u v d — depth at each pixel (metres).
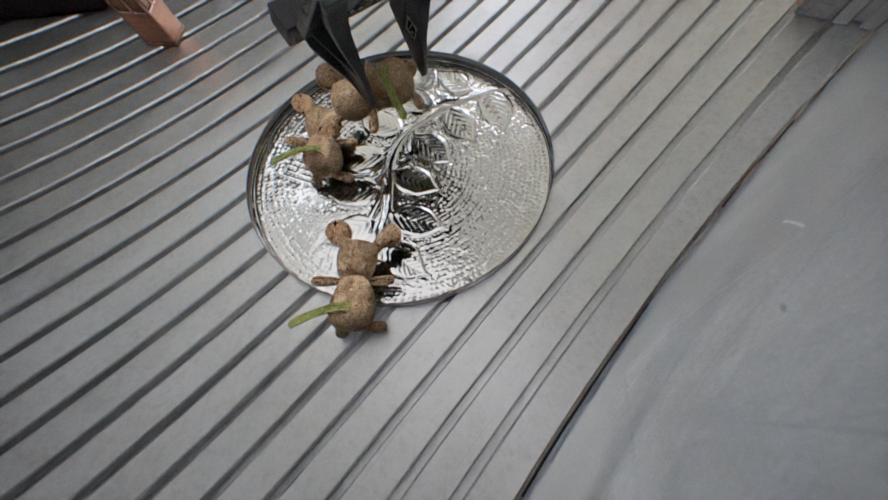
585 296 0.387
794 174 0.285
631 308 0.379
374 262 0.382
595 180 0.461
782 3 0.538
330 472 0.336
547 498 0.255
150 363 0.388
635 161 0.454
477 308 0.388
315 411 0.357
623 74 0.514
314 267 0.420
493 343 0.372
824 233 0.175
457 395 0.354
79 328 0.409
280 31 0.395
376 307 0.396
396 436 0.343
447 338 0.377
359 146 0.491
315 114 0.452
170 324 0.408
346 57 0.334
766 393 0.126
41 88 0.554
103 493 0.347
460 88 0.524
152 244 0.446
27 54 0.580
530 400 0.349
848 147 0.237
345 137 0.500
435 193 0.453
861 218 0.160
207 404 0.368
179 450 0.354
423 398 0.355
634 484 0.160
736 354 0.158
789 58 0.500
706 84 0.495
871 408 0.095
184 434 0.359
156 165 0.495
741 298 0.194
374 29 0.587
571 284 0.393
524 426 0.340
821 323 0.129
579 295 0.388
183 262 0.434
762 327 0.157
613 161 0.471
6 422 0.377
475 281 0.388
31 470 0.359
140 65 0.570
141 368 0.387
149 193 0.479
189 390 0.375
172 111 0.533
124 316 0.414
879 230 0.145
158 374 0.384
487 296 0.393
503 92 0.517
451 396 0.354
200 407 0.367
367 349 0.378
